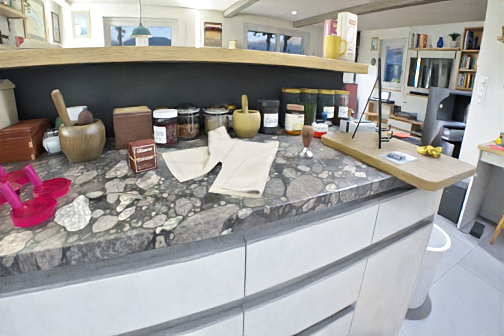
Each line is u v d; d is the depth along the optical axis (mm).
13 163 597
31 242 313
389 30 5380
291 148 799
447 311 1263
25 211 356
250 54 856
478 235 1910
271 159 647
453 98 3237
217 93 1001
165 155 688
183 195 478
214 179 553
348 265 643
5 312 309
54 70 735
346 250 615
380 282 759
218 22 5209
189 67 927
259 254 488
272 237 494
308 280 597
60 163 611
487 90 2132
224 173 580
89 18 4154
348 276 655
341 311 726
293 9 4775
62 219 374
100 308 375
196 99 971
